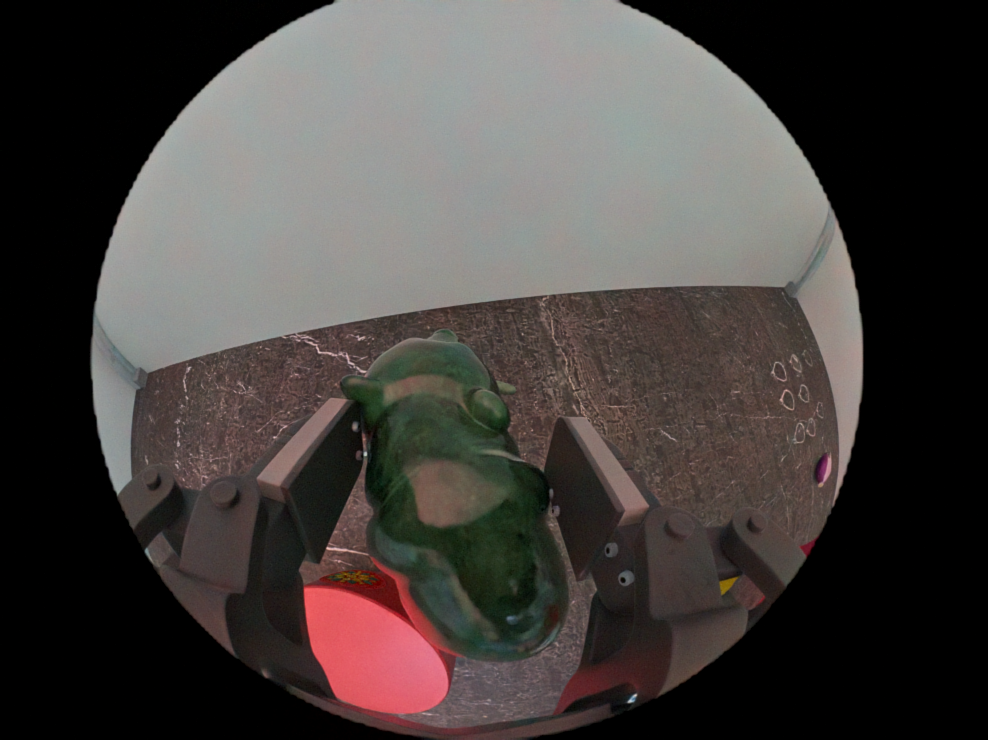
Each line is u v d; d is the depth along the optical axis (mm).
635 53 115
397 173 230
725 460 305
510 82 163
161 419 316
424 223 290
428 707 106
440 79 154
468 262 353
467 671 190
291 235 257
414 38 113
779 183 205
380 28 94
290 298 338
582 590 244
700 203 284
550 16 93
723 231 330
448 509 50
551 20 98
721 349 395
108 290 130
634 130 202
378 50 116
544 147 225
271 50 64
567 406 353
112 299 154
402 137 199
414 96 165
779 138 114
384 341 396
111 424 190
